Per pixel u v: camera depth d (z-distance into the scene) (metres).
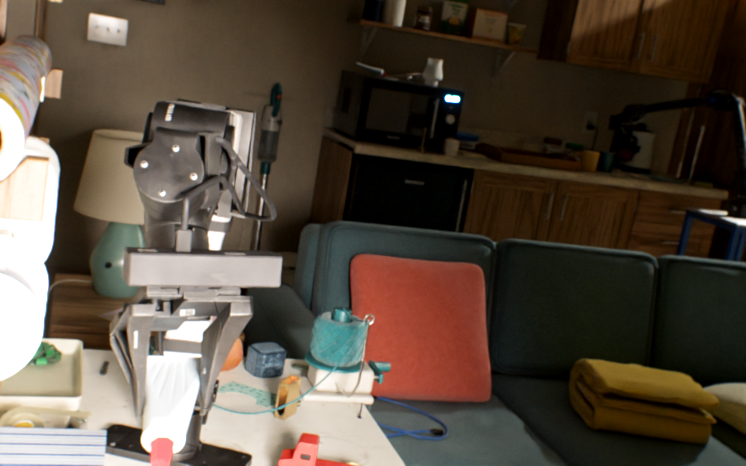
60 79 1.264
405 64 4.709
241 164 0.874
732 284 3.035
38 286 0.655
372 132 4.249
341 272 2.657
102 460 1.029
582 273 2.881
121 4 4.275
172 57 4.387
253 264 0.775
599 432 2.512
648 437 2.548
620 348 2.928
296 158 4.662
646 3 4.659
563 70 4.959
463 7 4.614
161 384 0.872
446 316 2.593
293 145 4.642
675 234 4.686
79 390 1.383
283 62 4.535
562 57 4.640
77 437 1.073
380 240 2.685
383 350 2.502
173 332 1.176
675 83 5.162
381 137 4.267
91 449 1.050
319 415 1.470
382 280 2.569
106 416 1.352
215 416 1.406
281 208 4.699
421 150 4.221
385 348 2.504
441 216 4.298
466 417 2.487
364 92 4.196
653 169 5.224
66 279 2.543
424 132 4.211
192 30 4.385
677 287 2.996
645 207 4.603
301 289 2.761
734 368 3.062
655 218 4.633
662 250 4.687
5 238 0.698
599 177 4.462
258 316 2.602
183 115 0.879
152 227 0.848
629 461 2.383
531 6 4.827
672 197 4.632
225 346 0.844
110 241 2.469
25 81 0.730
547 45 4.798
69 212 4.419
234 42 4.449
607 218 4.567
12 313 0.616
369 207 4.189
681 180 4.692
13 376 1.435
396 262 2.615
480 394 2.580
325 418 1.463
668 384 2.548
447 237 2.780
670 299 2.999
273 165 4.637
